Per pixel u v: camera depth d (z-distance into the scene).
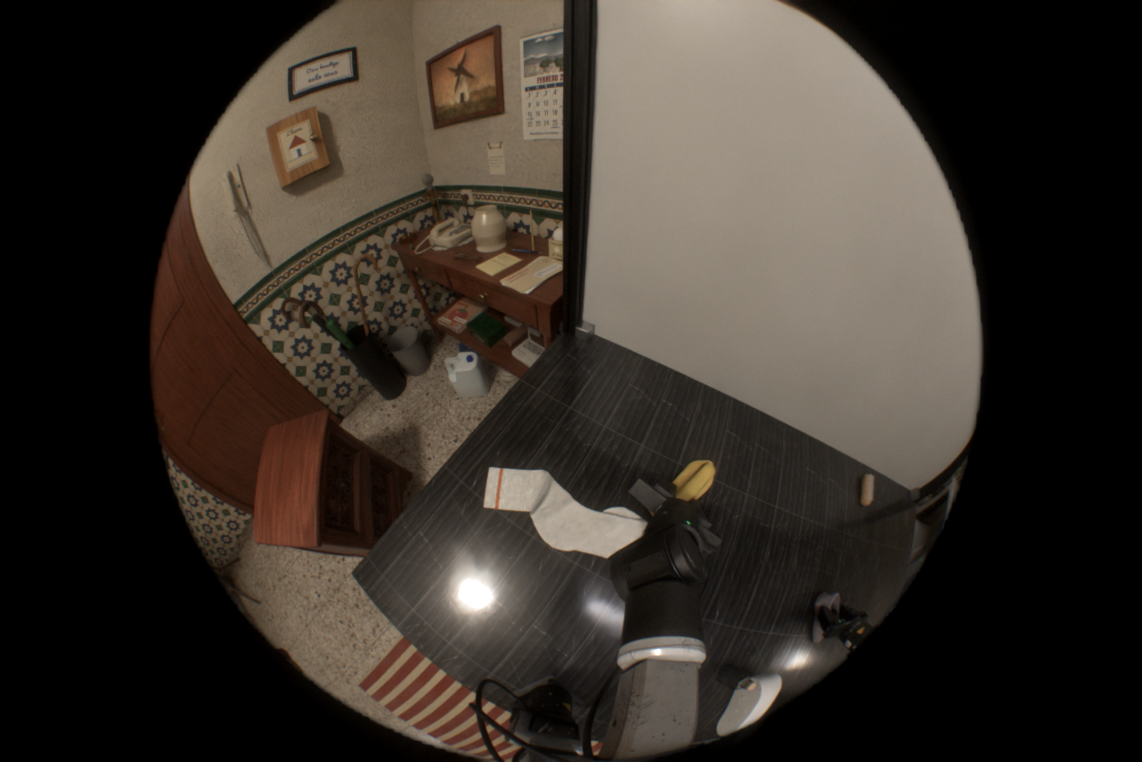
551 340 0.863
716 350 0.498
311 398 0.962
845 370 0.316
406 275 1.305
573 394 0.562
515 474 0.435
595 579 0.309
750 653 0.158
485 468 0.443
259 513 0.293
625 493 0.413
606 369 0.611
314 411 0.999
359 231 0.930
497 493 0.408
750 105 0.186
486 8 0.342
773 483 0.391
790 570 0.256
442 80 0.647
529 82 0.563
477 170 0.954
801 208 0.238
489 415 0.522
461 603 0.267
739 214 0.307
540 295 0.728
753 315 0.398
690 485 0.343
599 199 0.428
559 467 0.450
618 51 0.213
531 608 0.273
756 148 0.225
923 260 0.110
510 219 1.066
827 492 0.345
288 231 0.607
